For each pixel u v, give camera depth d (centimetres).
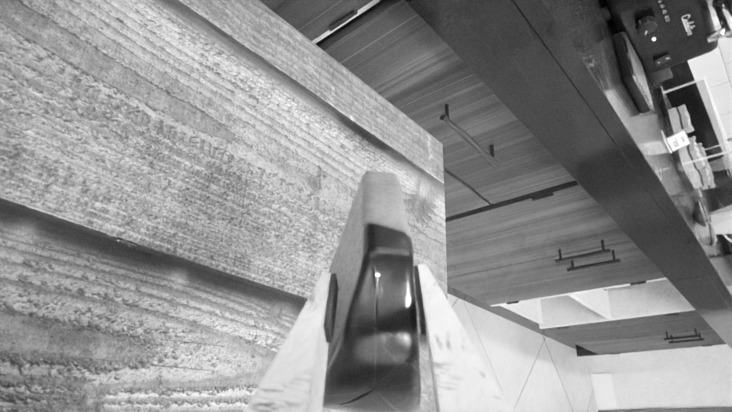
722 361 263.0
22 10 31.3
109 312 30.9
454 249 147.1
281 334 40.7
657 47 102.0
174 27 40.3
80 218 31.0
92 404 28.8
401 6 67.2
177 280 34.9
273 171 44.6
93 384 29.1
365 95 59.1
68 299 29.2
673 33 98.3
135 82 36.3
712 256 145.9
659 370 281.9
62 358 28.2
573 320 224.1
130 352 31.2
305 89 51.0
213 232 38.2
